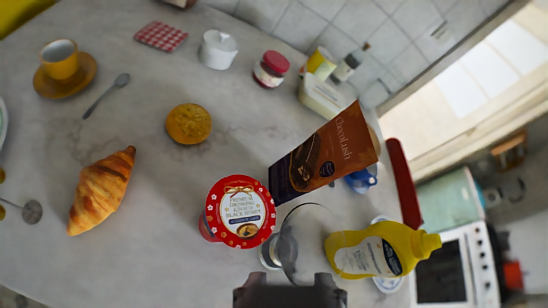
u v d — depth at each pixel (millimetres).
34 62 204
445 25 447
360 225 397
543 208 636
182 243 229
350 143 186
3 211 87
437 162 1222
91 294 148
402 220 495
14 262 111
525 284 592
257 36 556
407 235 211
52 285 128
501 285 578
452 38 473
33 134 176
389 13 488
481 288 687
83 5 302
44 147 181
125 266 183
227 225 162
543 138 675
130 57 311
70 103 222
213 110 349
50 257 140
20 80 182
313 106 481
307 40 632
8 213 126
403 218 530
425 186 1360
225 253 249
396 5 459
